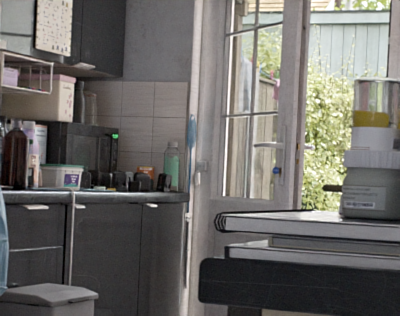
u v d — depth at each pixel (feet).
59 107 14.140
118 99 15.938
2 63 12.920
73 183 12.627
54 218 12.087
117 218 13.537
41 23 13.615
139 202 13.976
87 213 12.799
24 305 10.470
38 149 12.781
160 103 15.686
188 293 15.841
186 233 15.655
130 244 13.920
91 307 11.146
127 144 15.881
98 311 13.190
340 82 40.481
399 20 14.717
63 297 10.663
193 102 15.645
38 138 13.845
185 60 15.569
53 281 12.139
